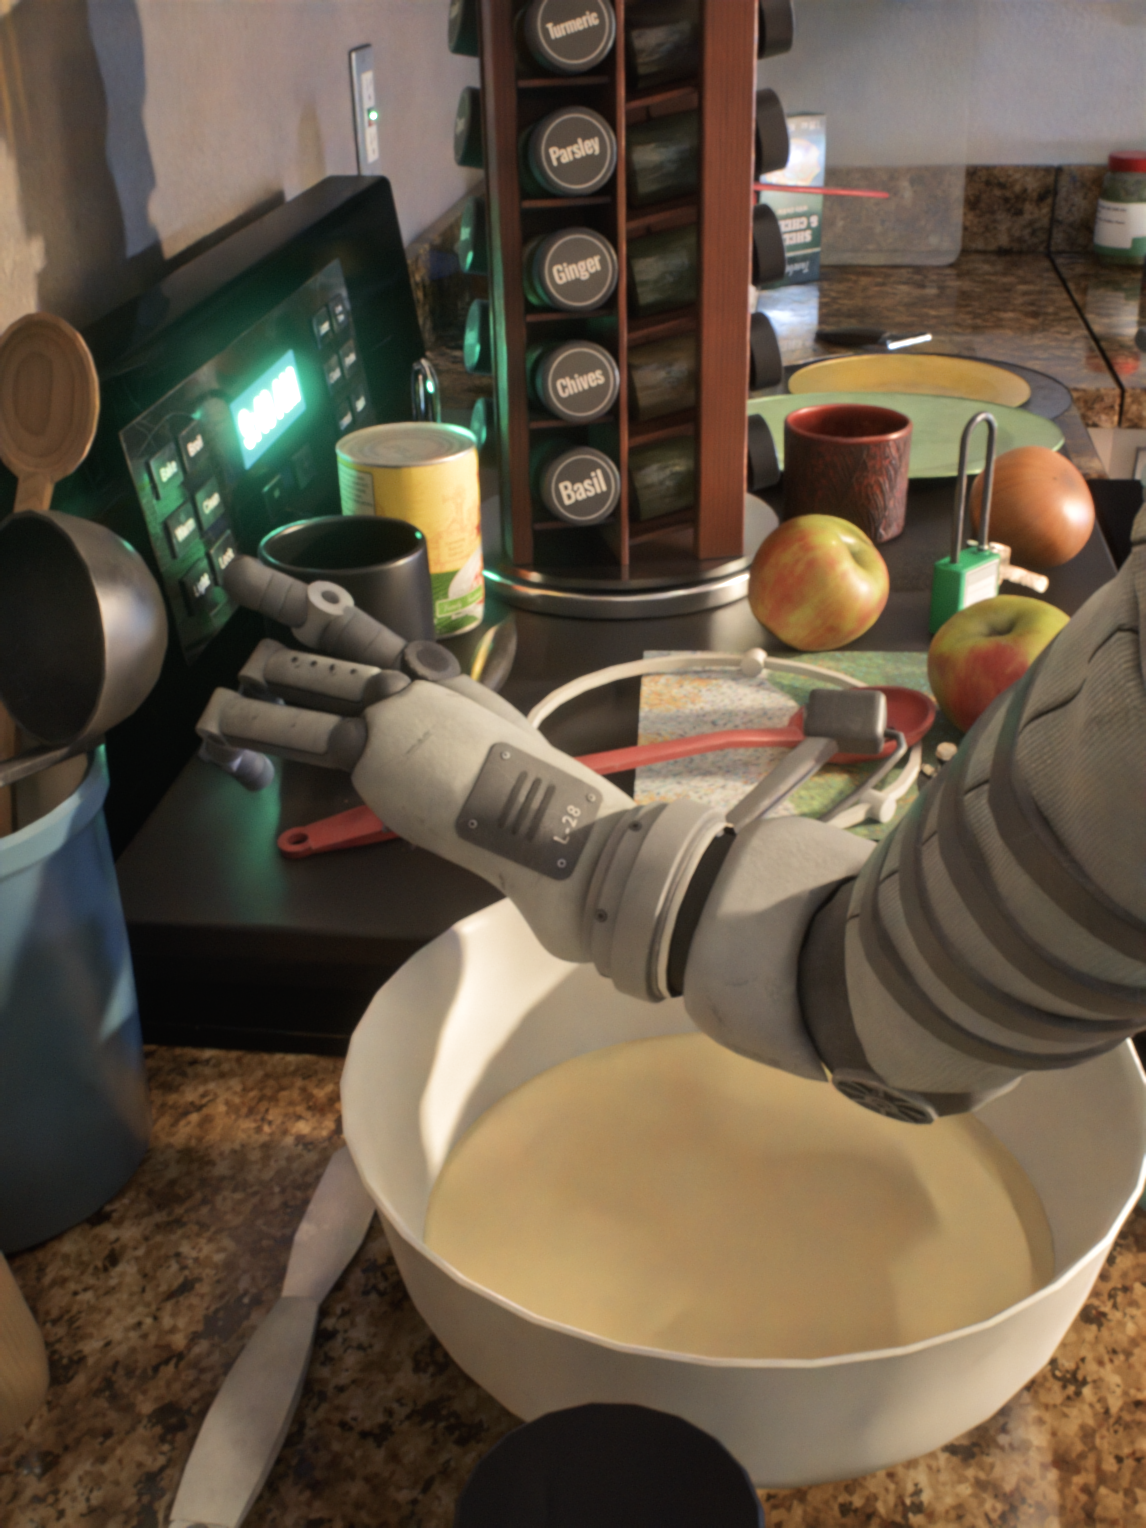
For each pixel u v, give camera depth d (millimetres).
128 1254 598
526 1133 587
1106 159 2034
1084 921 335
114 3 971
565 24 830
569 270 884
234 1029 713
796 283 1948
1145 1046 703
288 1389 530
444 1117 580
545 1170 570
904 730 804
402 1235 454
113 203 981
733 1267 528
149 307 901
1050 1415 527
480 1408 534
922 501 1132
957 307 1830
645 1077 612
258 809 780
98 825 583
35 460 610
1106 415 1547
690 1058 622
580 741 833
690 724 837
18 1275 590
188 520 850
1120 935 330
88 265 951
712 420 942
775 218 920
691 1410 429
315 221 1115
